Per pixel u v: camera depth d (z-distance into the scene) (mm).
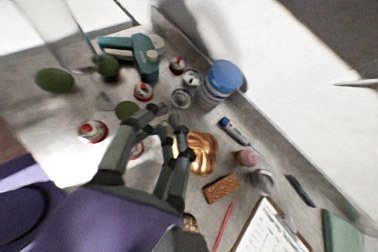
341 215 450
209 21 373
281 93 362
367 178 348
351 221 450
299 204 413
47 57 337
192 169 319
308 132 379
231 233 320
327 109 312
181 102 401
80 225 58
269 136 463
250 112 454
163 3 442
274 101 391
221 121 415
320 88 292
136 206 72
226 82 307
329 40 242
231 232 321
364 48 221
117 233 60
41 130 278
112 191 71
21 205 327
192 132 345
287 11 256
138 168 309
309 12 237
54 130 285
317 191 456
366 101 259
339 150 352
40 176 416
